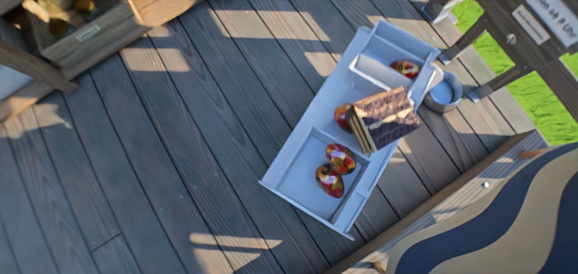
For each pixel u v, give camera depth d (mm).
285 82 1077
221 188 996
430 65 643
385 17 1136
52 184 1002
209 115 1053
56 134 1044
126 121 1052
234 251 950
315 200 589
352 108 502
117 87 1083
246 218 973
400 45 634
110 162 1018
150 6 1069
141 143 1033
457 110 1051
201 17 1144
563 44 519
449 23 1128
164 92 1075
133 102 1068
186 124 1047
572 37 497
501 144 1008
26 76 975
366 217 970
